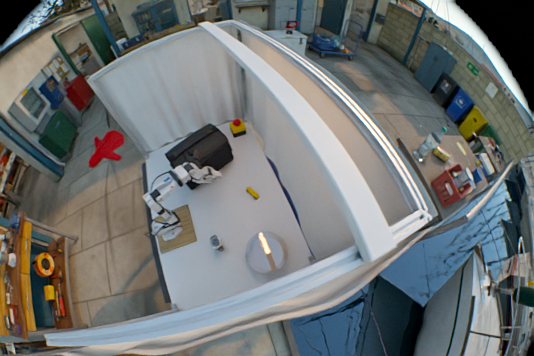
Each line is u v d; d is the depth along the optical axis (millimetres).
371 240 143
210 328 214
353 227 155
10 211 2159
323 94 296
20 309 609
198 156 625
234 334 1382
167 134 860
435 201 753
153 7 1537
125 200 1797
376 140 196
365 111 218
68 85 1830
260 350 1331
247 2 2107
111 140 2120
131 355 1130
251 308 150
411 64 2517
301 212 705
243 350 1338
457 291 1078
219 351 1343
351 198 155
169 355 1338
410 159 863
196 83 659
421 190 178
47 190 2049
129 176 1887
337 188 160
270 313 181
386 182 240
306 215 649
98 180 1929
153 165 885
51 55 961
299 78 329
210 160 724
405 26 1606
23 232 873
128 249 1636
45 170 1700
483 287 771
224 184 822
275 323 1391
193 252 744
